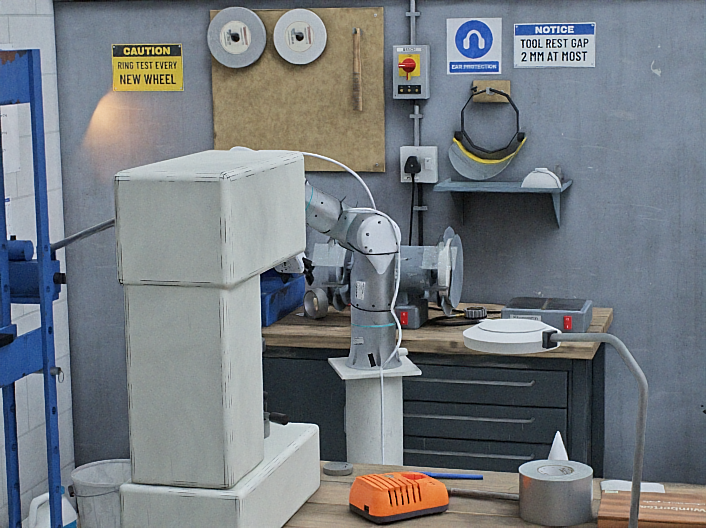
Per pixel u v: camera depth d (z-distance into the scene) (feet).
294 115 16.724
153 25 17.045
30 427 17.040
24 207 16.758
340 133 16.618
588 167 16.021
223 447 8.061
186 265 7.939
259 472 8.434
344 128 16.597
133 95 17.240
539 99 16.044
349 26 16.404
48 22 17.200
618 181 15.962
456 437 14.707
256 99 16.809
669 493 8.802
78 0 17.469
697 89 15.605
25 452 16.942
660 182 15.850
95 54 17.283
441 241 15.107
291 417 15.135
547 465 9.011
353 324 13.837
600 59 15.813
